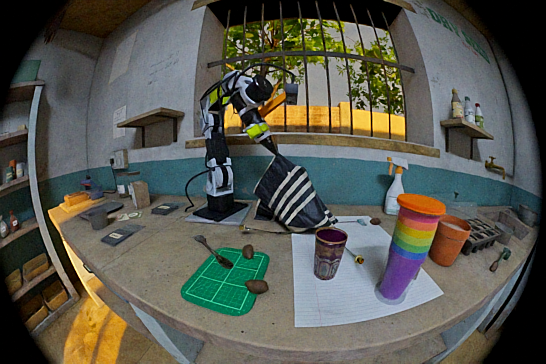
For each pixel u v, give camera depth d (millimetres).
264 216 573
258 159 733
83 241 309
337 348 139
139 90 773
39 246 424
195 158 794
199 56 681
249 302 230
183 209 650
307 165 697
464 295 114
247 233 468
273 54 700
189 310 203
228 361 453
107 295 621
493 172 387
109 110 866
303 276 291
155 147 833
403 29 447
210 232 468
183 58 677
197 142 770
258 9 665
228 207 601
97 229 398
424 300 162
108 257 281
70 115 739
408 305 168
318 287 258
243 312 209
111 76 796
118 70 770
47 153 558
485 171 423
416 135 676
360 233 436
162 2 565
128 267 270
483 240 168
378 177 642
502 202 362
